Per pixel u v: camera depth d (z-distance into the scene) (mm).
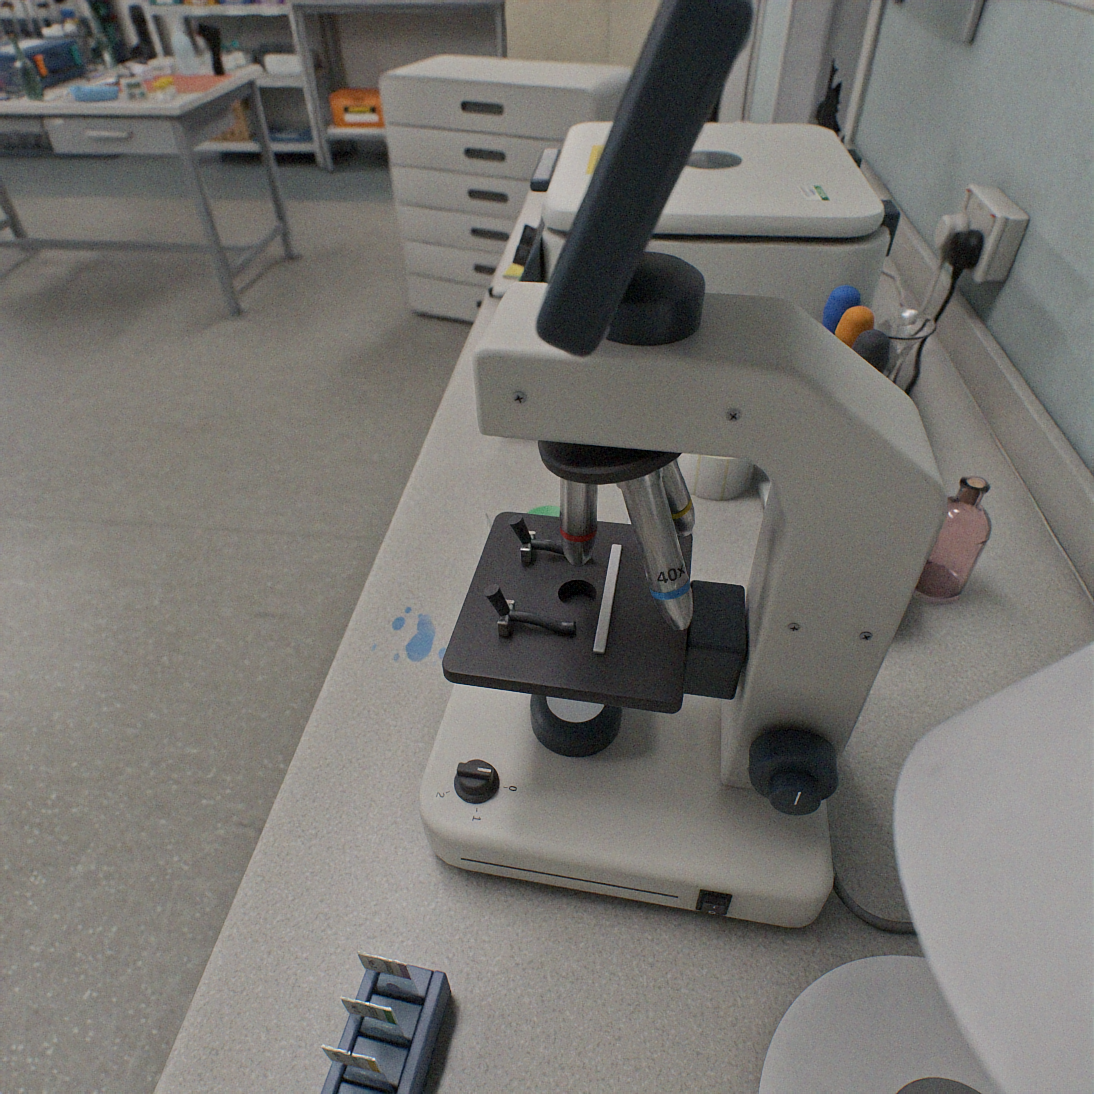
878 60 1394
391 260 3628
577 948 441
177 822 1468
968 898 174
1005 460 796
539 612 411
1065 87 765
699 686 415
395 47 4683
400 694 581
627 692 370
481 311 1094
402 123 2676
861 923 448
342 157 5007
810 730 409
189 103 2688
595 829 441
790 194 695
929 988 407
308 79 4508
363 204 4267
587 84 2386
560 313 230
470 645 394
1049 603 640
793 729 402
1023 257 827
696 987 424
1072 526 676
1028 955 158
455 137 2623
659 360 284
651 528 340
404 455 2393
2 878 1390
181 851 1423
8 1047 1187
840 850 482
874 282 704
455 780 462
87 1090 1143
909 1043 388
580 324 231
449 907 460
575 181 737
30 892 1370
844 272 682
